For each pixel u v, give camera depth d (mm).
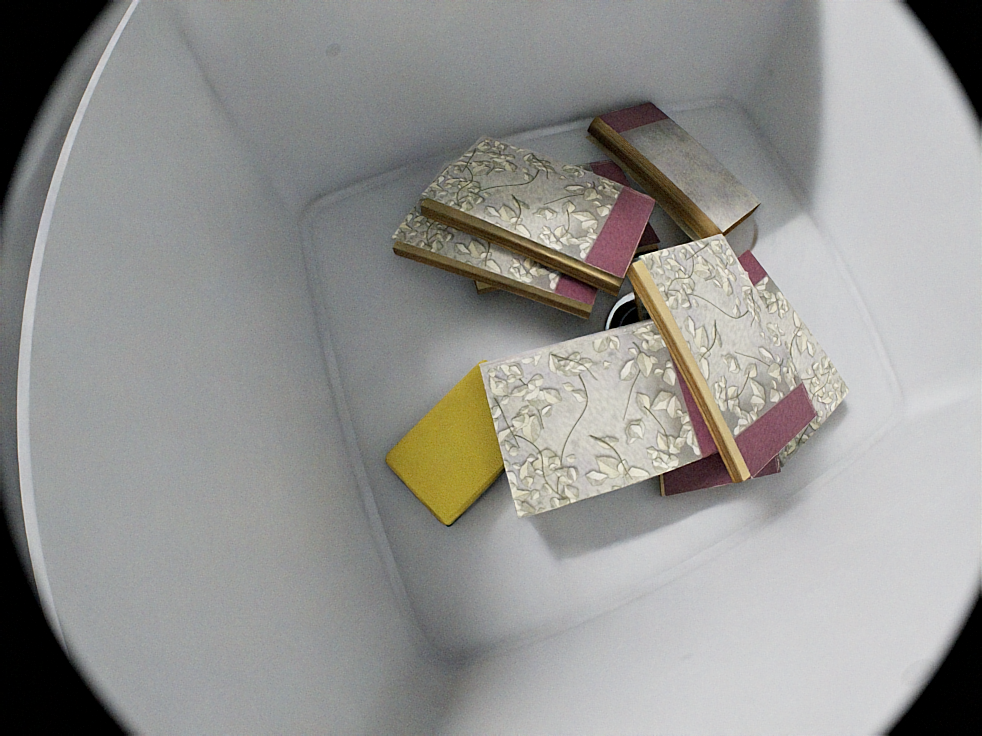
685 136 465
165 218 181
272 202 368
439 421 359
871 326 419
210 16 226
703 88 488
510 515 367
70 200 106
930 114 246
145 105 165
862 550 198
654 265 328
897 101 279
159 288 167
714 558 345
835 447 381
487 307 420
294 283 375
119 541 98
